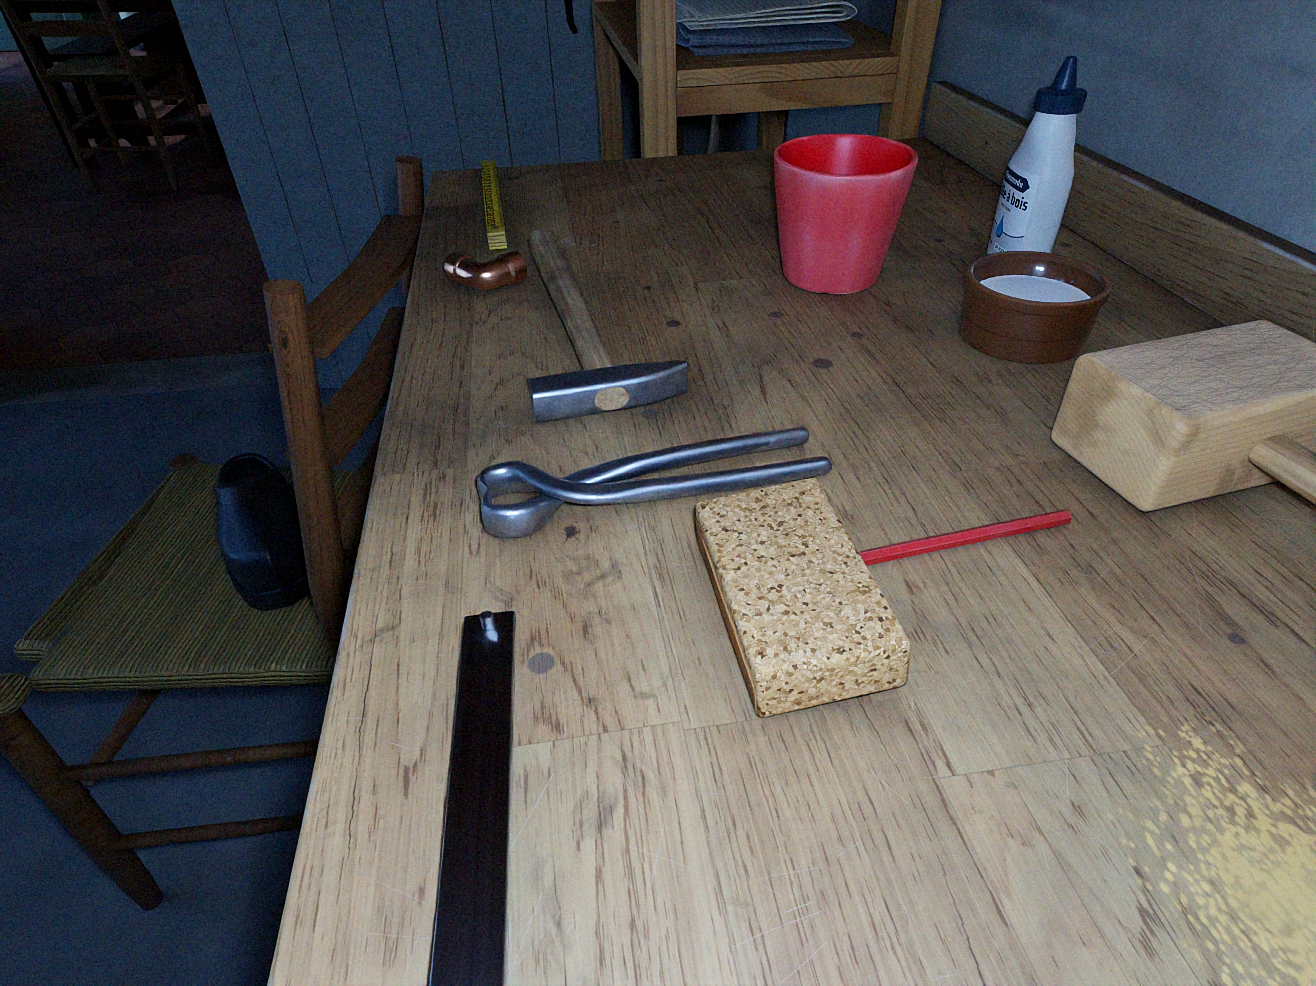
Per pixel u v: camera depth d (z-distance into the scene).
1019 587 0.381
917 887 0.272
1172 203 0.616
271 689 1.421
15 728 0.890
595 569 0.396
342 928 0.266
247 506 0.933
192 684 0.889
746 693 0.335
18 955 1.093
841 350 0.567
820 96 0.978
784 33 1.016
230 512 0.939
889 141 0.633
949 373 0.539
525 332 0.599
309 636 0.914
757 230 0.753
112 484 1.904
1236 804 0.295
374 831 0.291
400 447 0.483
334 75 1.728
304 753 0.965
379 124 1.779
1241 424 0.396
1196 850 0.282
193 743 1.339
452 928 0.250
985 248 0.706
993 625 0.363
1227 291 0.576
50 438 2.061
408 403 0.522
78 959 1.085
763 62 0.958
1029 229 0.632
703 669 0.346
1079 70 0.733
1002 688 0.335
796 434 0.467
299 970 0.256
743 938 0.260
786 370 0.547
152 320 2.586
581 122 1.733
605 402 0.502
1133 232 0.657
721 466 0.461
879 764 0.308
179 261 2.967
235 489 0.945
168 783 1.282
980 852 0.281
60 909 1.137
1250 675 0.339
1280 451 0.402
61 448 2.025
